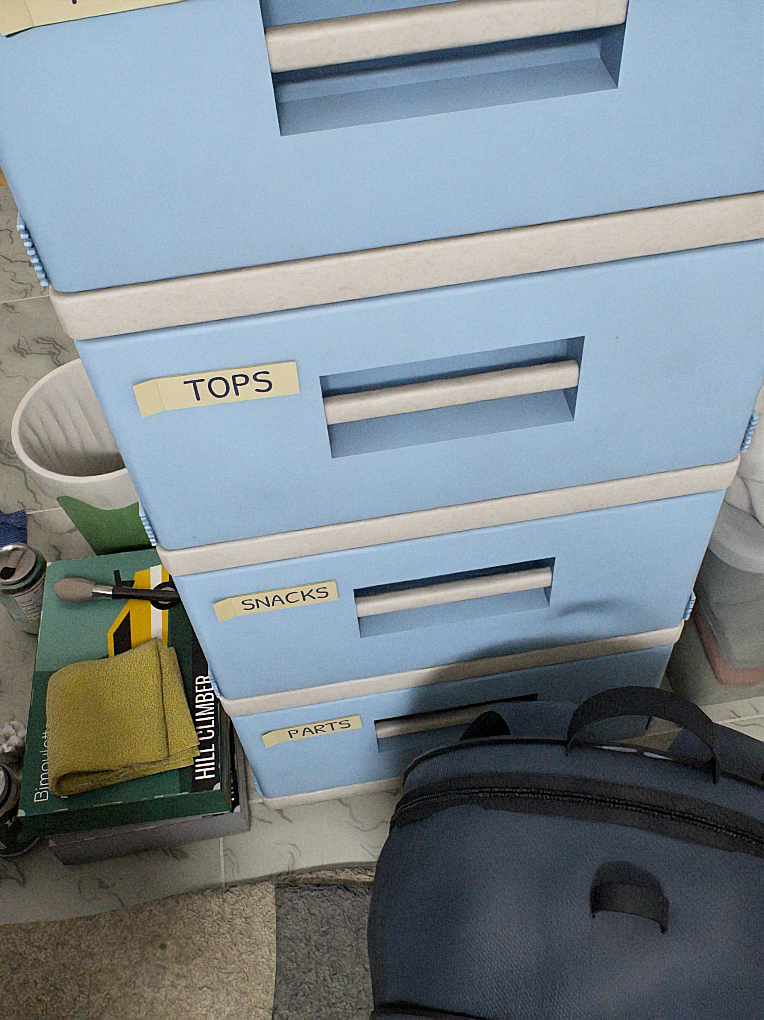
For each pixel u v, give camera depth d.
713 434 0.637
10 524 1.271
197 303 0.493
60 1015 0.921
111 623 1.037
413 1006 0.577
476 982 0.552
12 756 1.066
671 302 0.541
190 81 0.404
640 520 0.701
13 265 1.630
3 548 1.128
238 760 1.010
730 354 0.580
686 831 0.555
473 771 0.622
